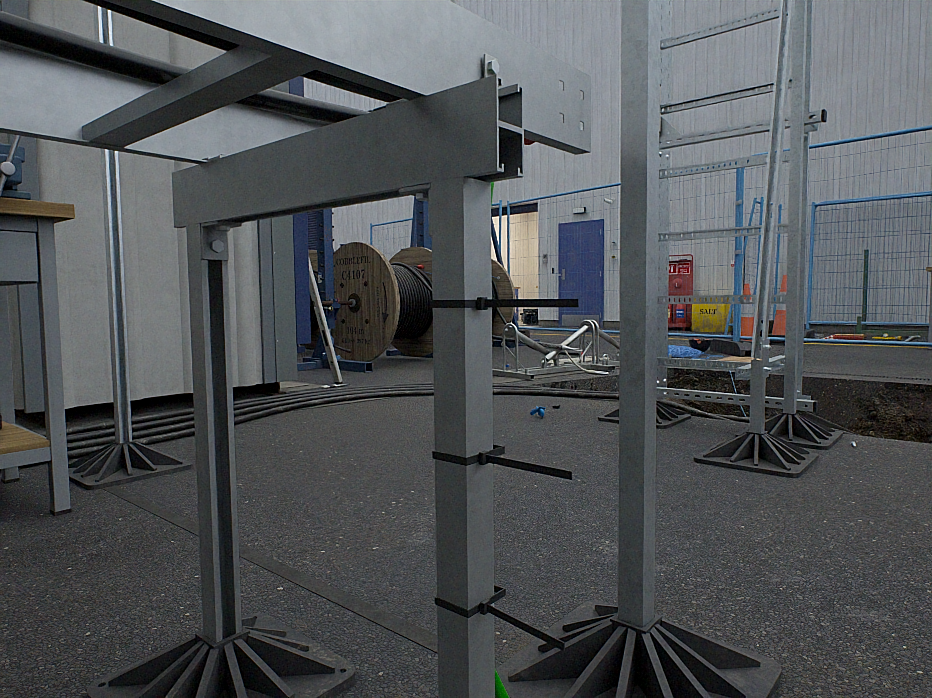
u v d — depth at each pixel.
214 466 0.929
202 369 0.919
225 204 0.849
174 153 0.861
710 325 10.333
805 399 2.768
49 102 0.746
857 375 4.674
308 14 0.495
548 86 0.758
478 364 0.602
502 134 0.577
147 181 3.312
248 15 0.456
